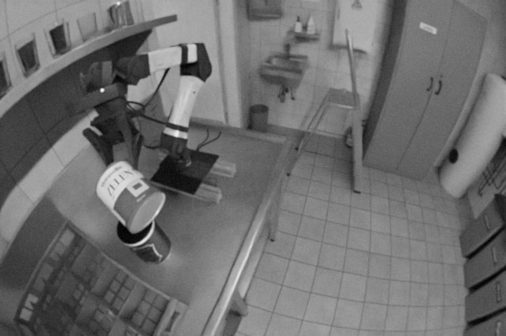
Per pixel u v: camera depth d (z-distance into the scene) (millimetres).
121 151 821
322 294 1172
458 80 1028
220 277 502
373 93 1830
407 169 1812
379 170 1972
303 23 1617
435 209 1560
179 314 398
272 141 902
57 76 441
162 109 1070
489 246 804
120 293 438
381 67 1617
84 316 329
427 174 1906
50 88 429
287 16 1616
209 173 776
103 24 534
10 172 328
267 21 1710
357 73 1763
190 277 498
